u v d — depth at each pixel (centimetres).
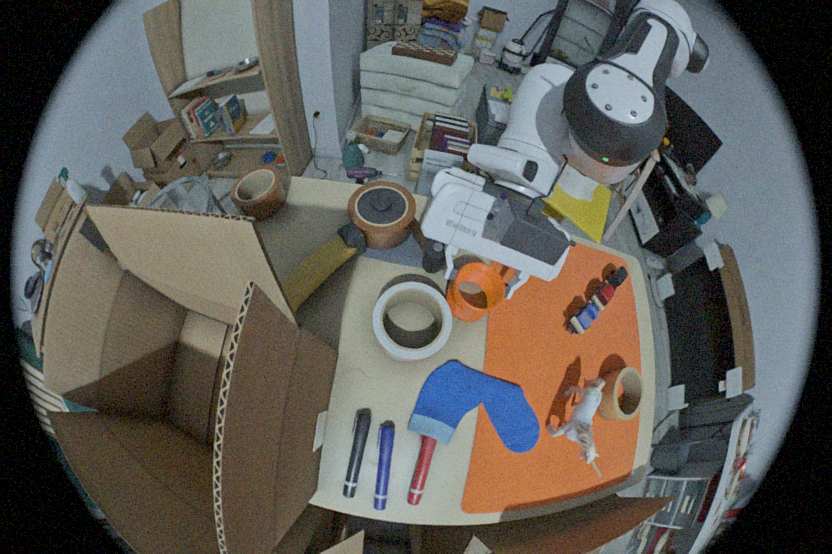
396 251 40.5
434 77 129.5
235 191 37.4
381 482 24.2
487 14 215.5
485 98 160.5
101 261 12.8
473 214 29.5
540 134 23.7
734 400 47.1
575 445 28.7
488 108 149.8
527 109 23.5
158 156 87.7
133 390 16.4
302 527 20.2
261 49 61.1
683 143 120.1
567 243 21.1
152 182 92.3
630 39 10.1
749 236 58.1
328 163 148.2
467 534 26.6
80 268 9.3
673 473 56.8
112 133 57.4
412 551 49.7
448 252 31.7
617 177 21.2
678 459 62.3
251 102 107.5
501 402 31.0
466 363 34.1
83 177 43.5
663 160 125.6
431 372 32.9
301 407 18.9
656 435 86.9
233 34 61.9
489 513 23.8
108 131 52.7
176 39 48.0
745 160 48.9
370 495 24.3
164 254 12.9
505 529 26.1
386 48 132.4
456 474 26.8
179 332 28.6
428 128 158.2
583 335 37.3
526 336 36.4
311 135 135.4
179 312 28.7
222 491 5.1
